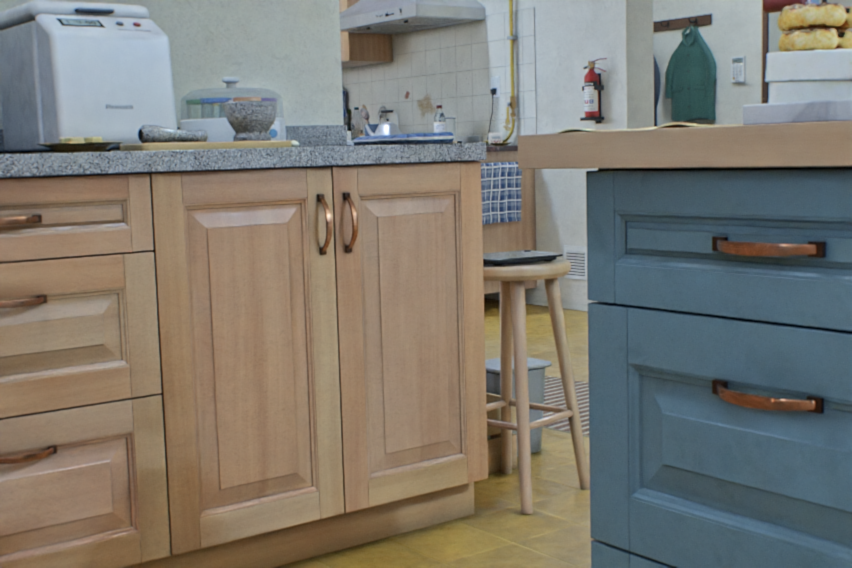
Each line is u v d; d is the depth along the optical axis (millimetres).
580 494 3008
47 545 2188
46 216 2133
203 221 2326
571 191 6356
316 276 2485
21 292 2116
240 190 2363
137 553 2288
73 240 2166
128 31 2390
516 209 6408
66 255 2160
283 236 2431
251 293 2396
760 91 8305
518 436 2863
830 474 1103
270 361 2435
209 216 2335
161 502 2310
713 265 1196
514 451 3265
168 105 2425
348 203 2519
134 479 2275
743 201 1153
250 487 2434
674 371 1247
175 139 2318
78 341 2187
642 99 6042
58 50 2290
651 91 6077
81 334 2189
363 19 6908
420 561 2551
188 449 2337
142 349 2263
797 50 1476
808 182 1092
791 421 1140
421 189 2633
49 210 2140
